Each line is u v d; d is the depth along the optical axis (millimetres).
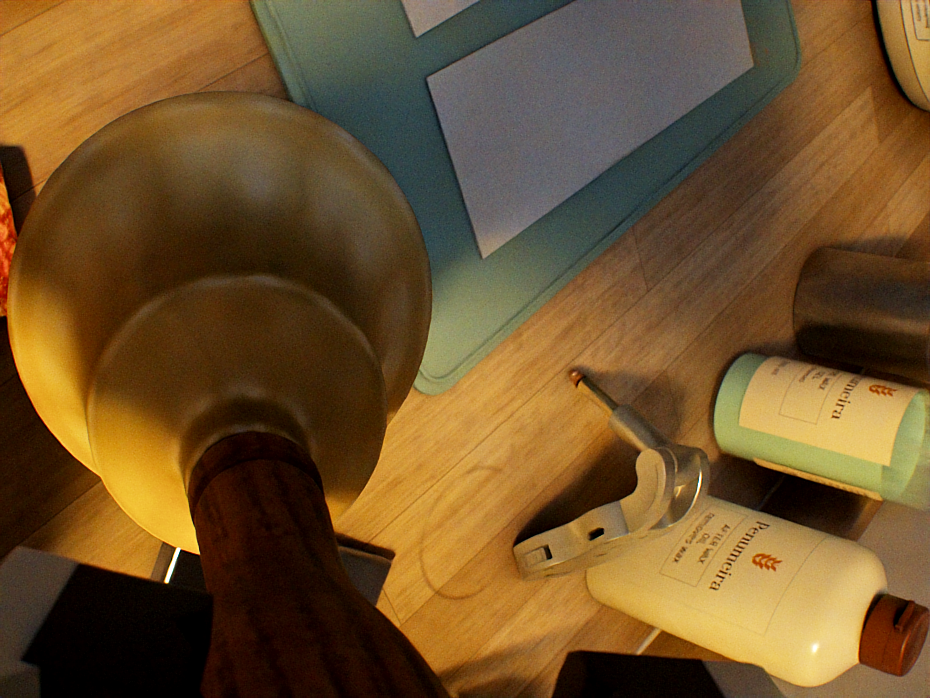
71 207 161
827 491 548
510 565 411
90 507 276
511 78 357
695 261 466
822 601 374
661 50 415
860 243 595
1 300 233
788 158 513
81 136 255
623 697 62
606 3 386
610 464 447
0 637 50
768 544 408
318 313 135
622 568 434
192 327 129
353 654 75
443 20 330
